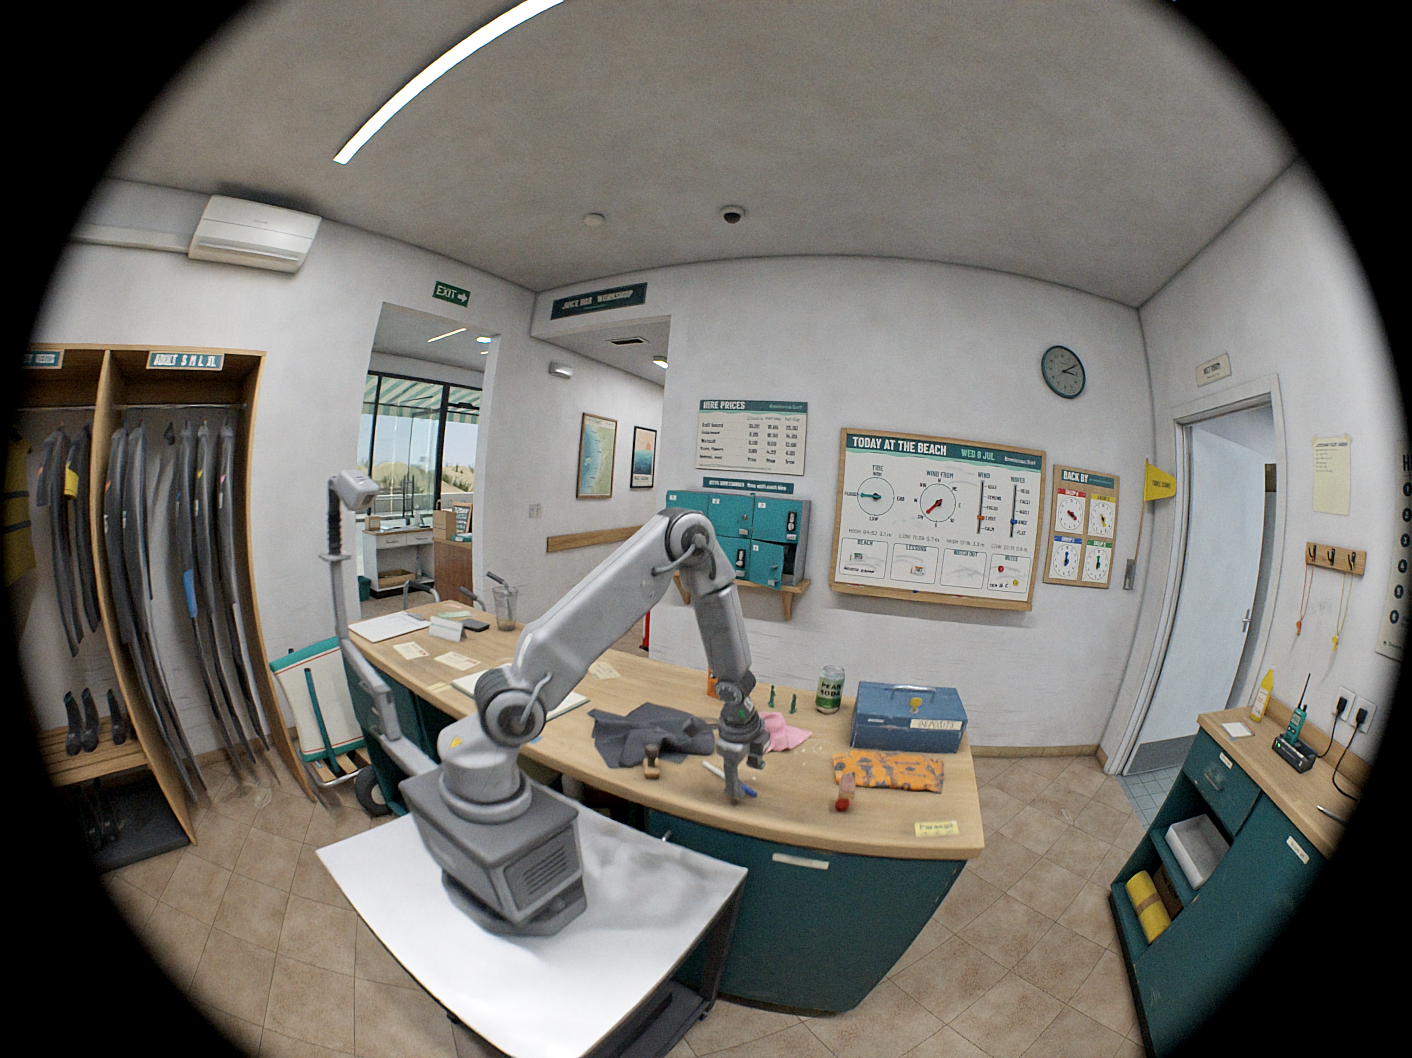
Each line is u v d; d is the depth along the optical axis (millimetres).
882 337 2322
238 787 891
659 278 2781
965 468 2201
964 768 793
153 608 709
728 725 731
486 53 629
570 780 1001
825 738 983
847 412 2436
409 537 4678
